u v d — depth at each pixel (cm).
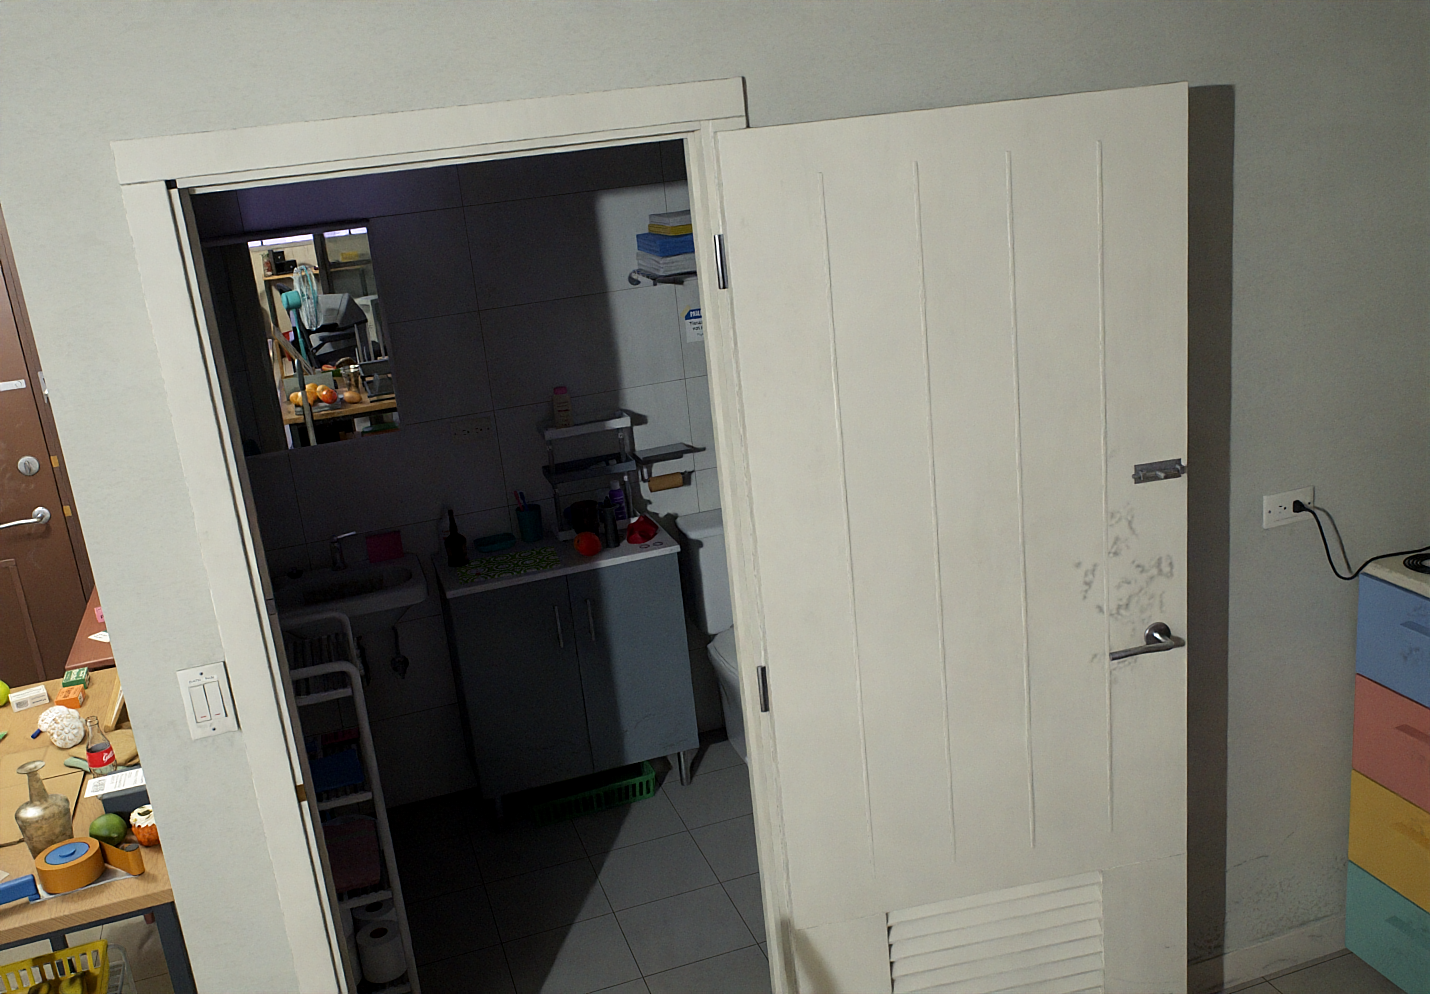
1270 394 270.2
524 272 395.7
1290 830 302.0
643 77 215.0
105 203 194.7
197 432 205.5
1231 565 277.9
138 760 285.7
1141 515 246.1
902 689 246.6
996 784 255.9
